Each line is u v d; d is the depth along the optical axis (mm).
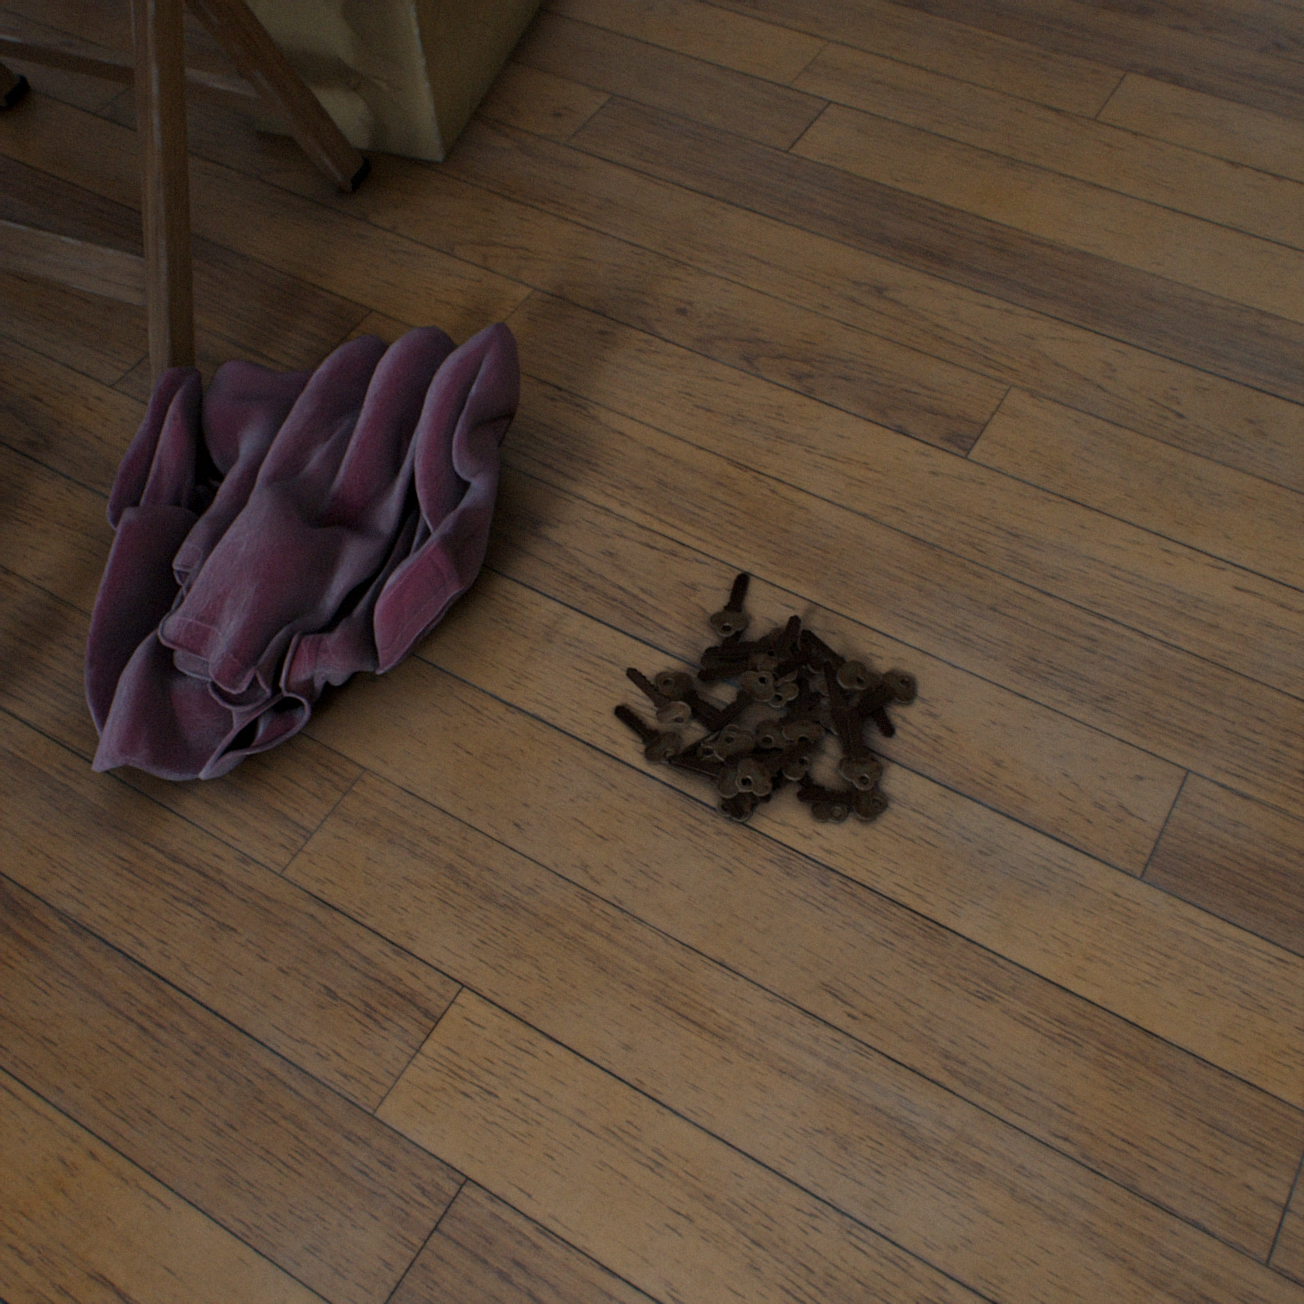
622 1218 700
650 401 1026
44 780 857
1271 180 1147
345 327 1082
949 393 1021
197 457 953
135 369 1063
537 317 1081
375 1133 728
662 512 964
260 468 894
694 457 993
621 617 914
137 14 863
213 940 793
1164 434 991
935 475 976
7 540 969
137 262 959
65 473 1003
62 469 1006
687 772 846
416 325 1081
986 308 1071
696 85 1249
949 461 983
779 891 799
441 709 877
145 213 927
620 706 872
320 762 858
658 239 1130
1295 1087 727
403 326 1080
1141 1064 736
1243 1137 713
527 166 1190
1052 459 981
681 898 799
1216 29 1272
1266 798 823
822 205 1147
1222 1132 715
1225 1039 742
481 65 1238
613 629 909
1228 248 1101
